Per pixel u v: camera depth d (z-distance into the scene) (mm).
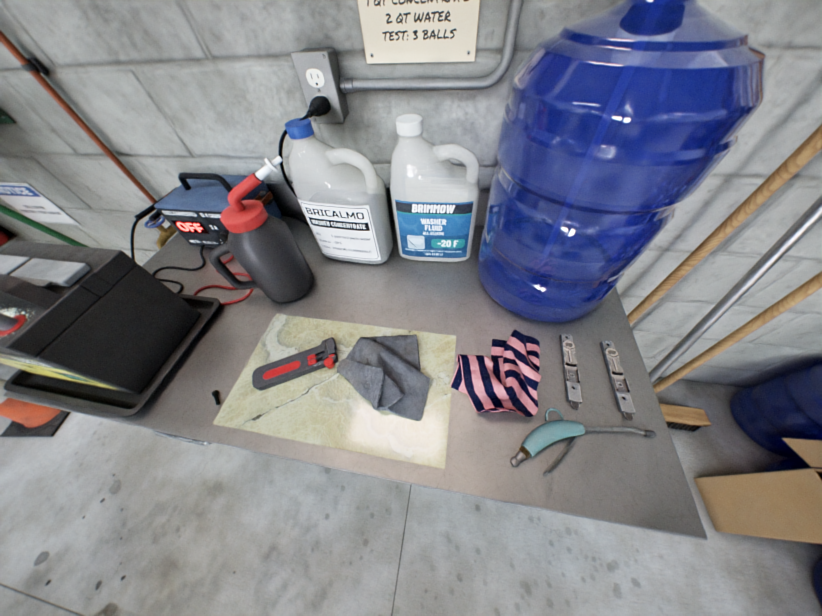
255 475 1089
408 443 398
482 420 415
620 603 826
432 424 413
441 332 516
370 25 447
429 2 414
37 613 864
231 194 420
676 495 346
